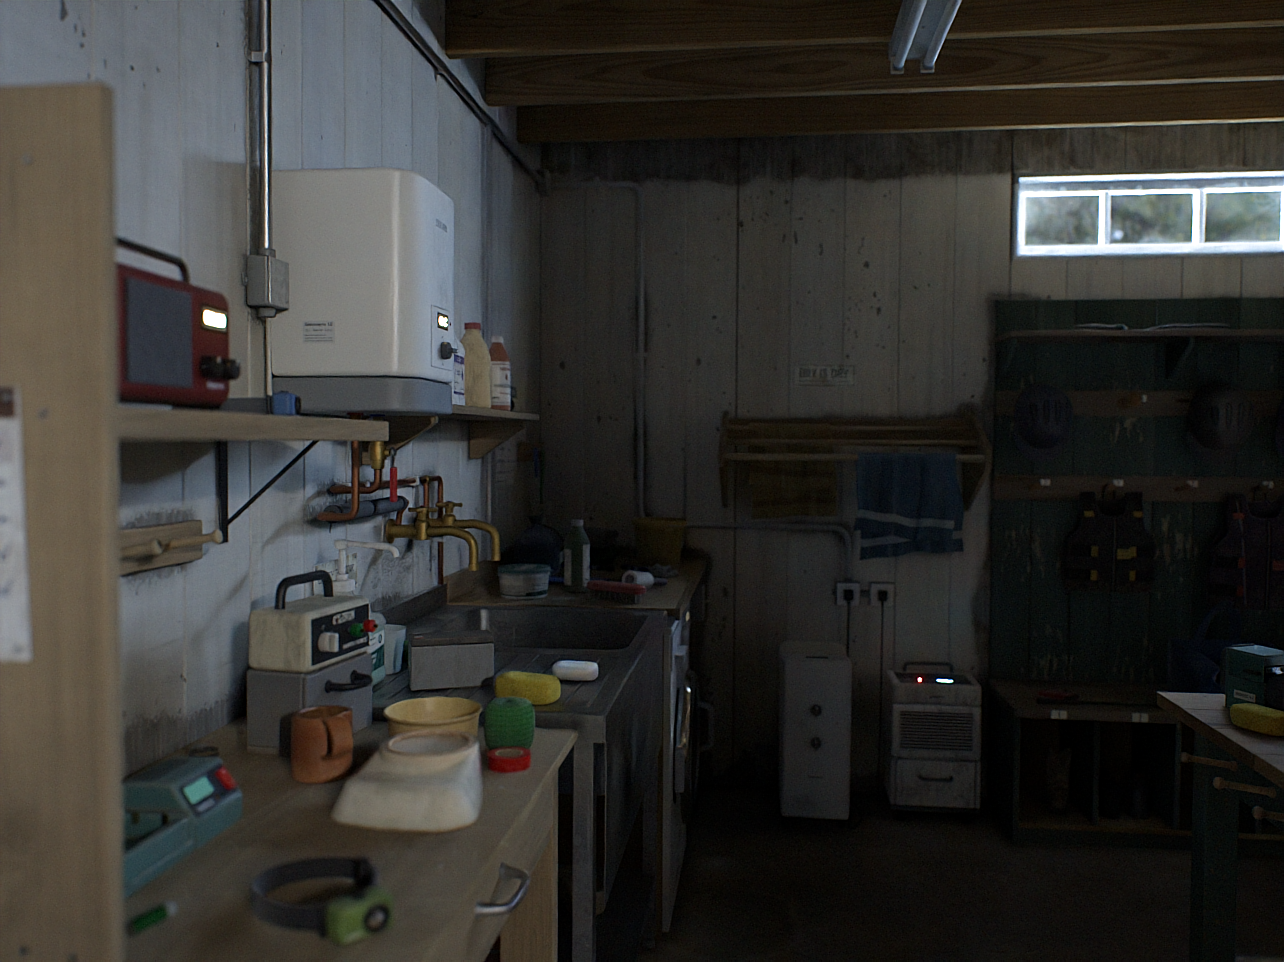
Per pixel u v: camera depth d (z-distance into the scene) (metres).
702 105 3.483
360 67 2.206
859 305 3.833
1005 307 3.752
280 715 1.502
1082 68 2.953
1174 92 3.300
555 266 3.967
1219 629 3.700
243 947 0.940
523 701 1.546
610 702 1.750
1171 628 3.719
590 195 3.941
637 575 2.958
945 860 3.293
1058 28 2.579
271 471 1.828
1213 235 19.386
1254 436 3.664
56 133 0.837
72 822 0.856
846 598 3.801
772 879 3.141
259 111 1.746
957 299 3.789
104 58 1.358
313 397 1.809
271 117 1.753
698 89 3.087
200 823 1.165
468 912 1.160
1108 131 3.706
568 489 3.990
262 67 1.740
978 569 3.813
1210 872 2.159
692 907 2.949
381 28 2.325
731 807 3.758
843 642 3.882
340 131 2.108
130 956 0.922
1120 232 23.543
